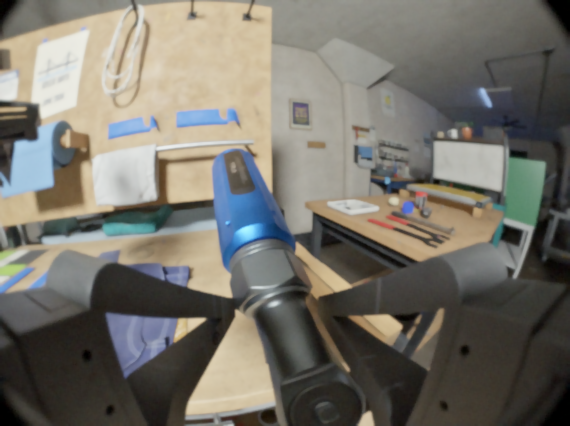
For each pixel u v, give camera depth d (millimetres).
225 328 72
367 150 2829
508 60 854
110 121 379
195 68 440
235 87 502
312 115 2699
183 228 671
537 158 2590
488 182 1038
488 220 706
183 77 436
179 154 494
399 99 3289
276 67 2331
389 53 2056
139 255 398
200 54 431
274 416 469
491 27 614
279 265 85
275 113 2506
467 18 697
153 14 311
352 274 1916
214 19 400
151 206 1626
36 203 293
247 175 134
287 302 77
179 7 336
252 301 77
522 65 759
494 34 666
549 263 943
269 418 458
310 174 2897
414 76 2571
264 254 90
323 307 81
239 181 127
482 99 2210
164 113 446
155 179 449
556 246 1188
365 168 3054
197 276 342
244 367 163
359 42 1960
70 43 211
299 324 69
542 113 1272
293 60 2380
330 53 2287
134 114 408
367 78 2591
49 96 237
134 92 388
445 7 718
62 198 348
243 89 512
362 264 2098
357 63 2340
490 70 1253
